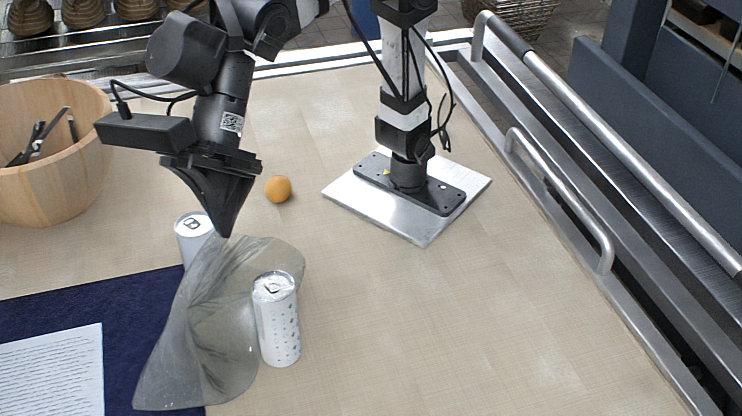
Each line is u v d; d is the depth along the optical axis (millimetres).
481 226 1105
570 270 1031
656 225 1087
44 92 1162
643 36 1188
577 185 1181
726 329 958
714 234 891
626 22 1171
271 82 1450
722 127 1086
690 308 966
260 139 1287
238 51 743
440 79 1453
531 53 1271
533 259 1048
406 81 957
